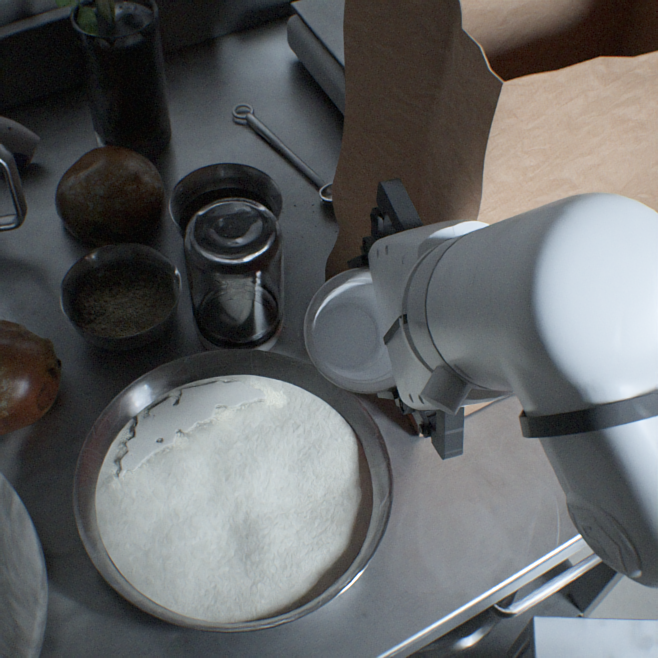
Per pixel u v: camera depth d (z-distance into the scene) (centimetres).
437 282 39.1
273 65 98.9
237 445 70.6
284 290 80.9
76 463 66.2
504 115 45.3
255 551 65.7
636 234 31.0
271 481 69.1
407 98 56.1
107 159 80.7
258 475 69.1
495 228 35.9
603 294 30.7
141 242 83.5
